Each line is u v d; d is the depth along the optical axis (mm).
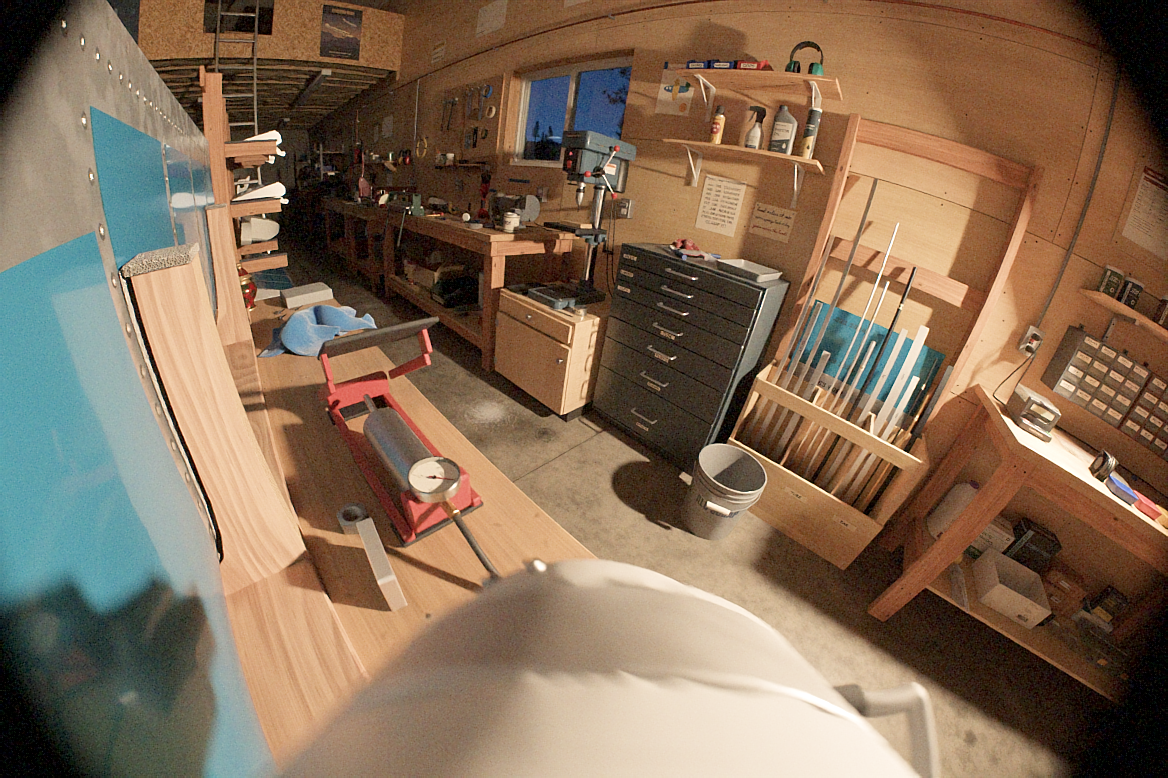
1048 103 536
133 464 96
